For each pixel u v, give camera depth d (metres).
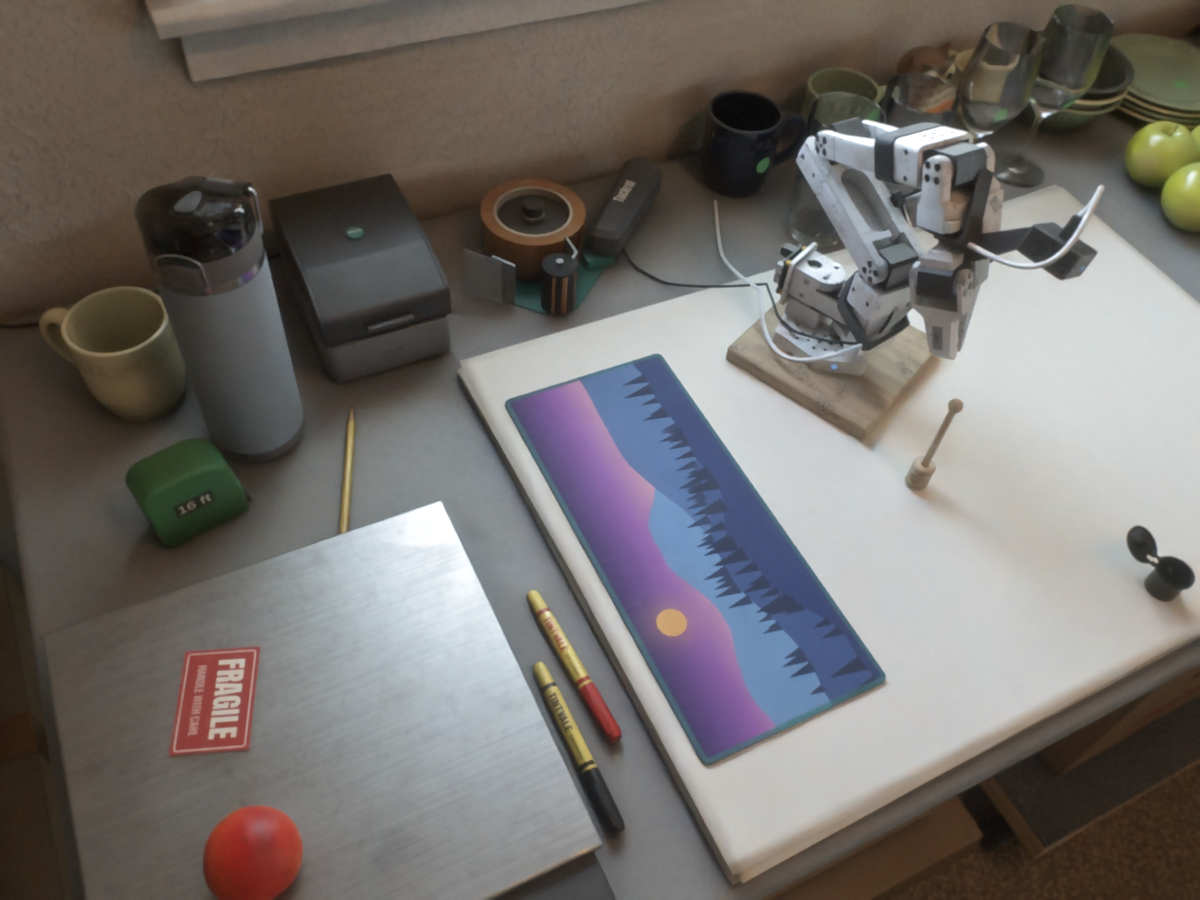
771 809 0.703
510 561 0.833
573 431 0.901
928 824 1.385
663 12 1.060
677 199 1.155
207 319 0.736
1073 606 0.827
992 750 0.759
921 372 0.981
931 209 0.765
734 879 0.682
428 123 1.030
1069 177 1.241
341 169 1.023
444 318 0.934
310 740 0.679
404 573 0.766
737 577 0.817
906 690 0.768
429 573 0.768
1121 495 0.906
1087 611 0.825
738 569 0.822
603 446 0.893
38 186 0.896
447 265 1.055
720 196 1.164
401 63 0.968
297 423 0.872
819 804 0.708
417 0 0.915
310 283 0.885
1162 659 0.820
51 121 0.861
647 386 0.943
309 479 0.870
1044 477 0.912
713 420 0.926
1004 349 1.015
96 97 0.863
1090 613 0.824
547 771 0.678
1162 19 1.456
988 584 0.835
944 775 0.744
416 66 0.977
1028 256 0.738
